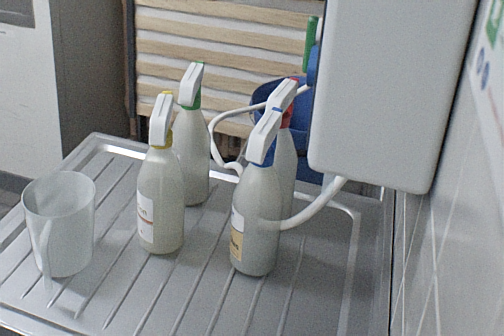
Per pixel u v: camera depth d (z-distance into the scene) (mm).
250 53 1838
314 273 817
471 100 403
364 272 813
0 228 883
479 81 377
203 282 797
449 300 362
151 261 833
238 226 783
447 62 454
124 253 847
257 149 718
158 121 753
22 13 1968
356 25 471
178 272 814
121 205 952
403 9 451
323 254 854
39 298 765
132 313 745
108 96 2468
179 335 714
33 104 2116
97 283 788
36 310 746
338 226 914
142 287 786
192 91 858
